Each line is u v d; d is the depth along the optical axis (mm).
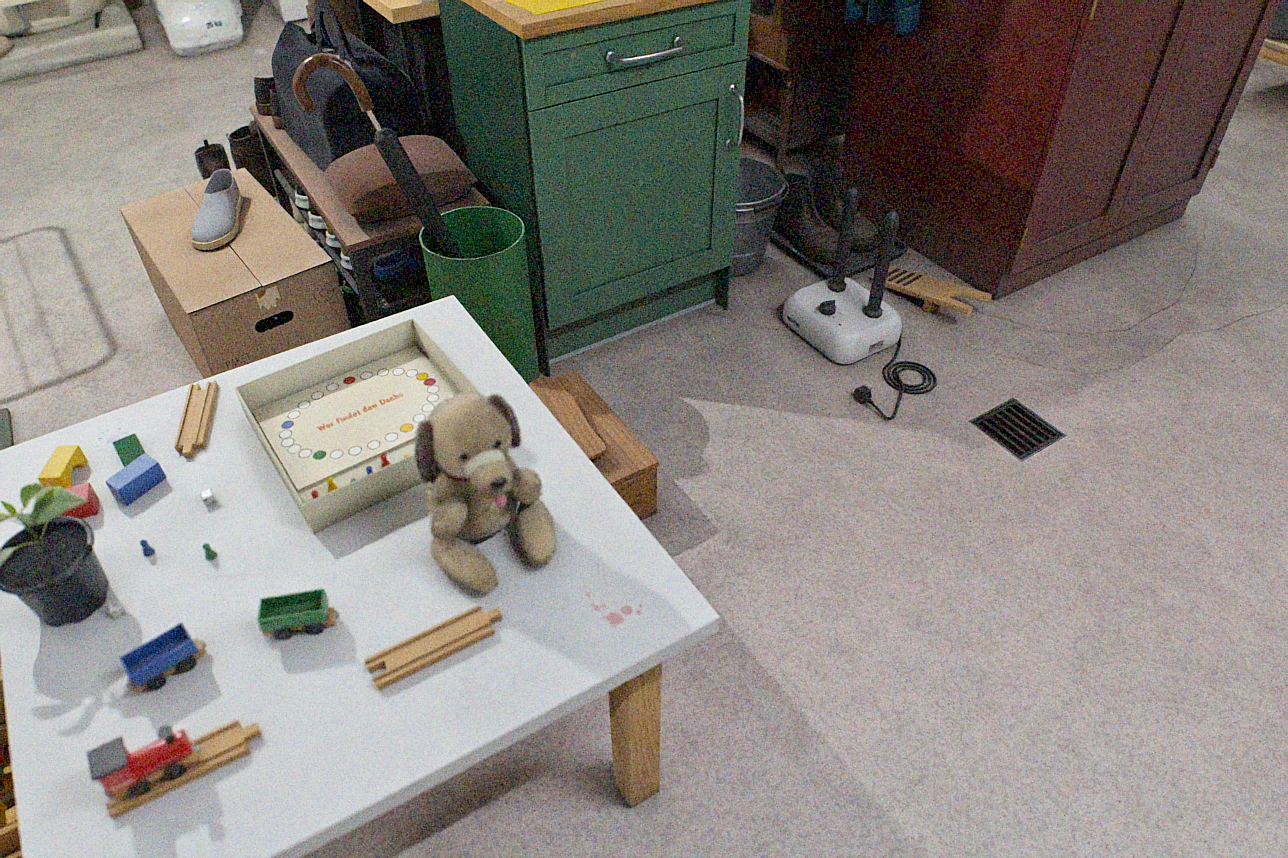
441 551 1058
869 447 1961
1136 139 2259
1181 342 2250
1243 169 3007
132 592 1056
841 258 2203
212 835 838
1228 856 1286
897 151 2485
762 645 1583
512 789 1385
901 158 2482
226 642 1004
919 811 1354
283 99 2129
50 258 2582
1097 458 1932
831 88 2846
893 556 1732
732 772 1405
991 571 1702
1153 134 2293
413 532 1129
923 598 1656
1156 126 2277
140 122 3319
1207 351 2222
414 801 1369
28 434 2001
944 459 1932
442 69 2266
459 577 1041
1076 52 1906
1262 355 2210
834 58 2758
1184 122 2366
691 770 1408
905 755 1423
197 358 2047
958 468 1911
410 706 946
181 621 1025
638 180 1925
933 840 1320
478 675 974
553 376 2148
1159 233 2665
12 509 945
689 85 1838
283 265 1912
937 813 1351
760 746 1438
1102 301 2387
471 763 922
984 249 2347
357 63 1936
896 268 2463
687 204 2044
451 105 2333
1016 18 1999
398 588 1063
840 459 1933
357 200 1800
